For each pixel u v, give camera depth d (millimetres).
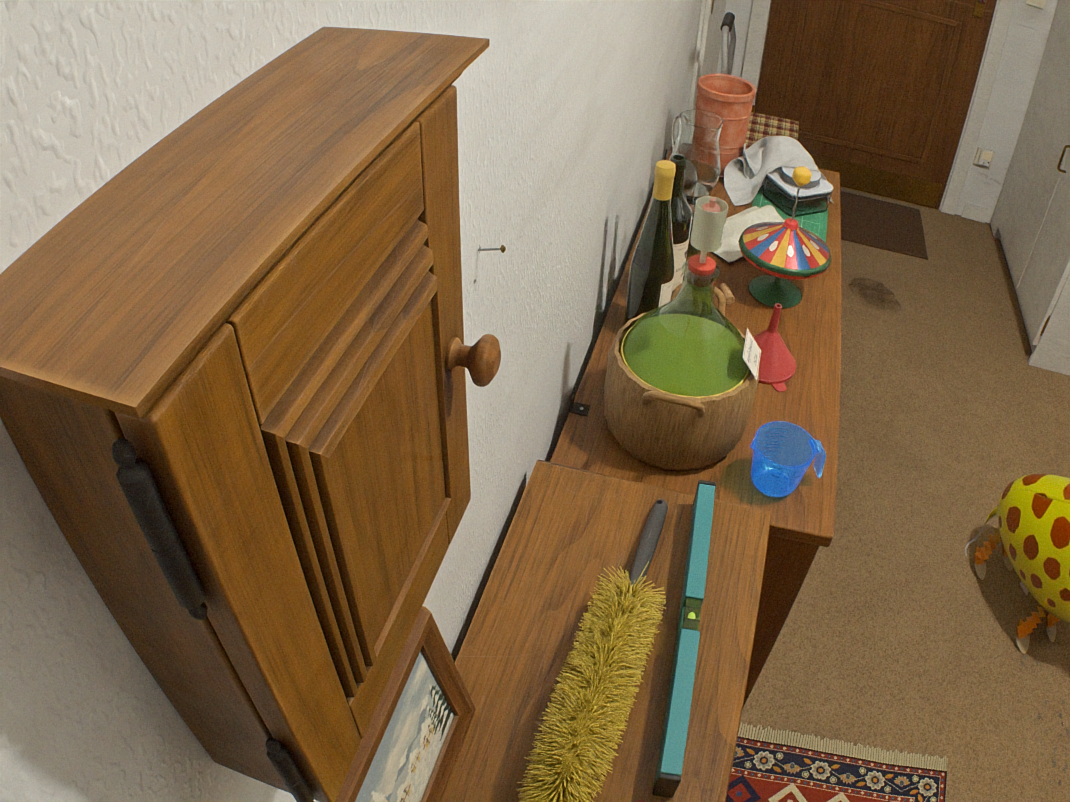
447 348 457
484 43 368
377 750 692
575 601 996
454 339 461
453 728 839
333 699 391
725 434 1211
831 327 1540
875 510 2156
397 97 319
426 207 380
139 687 351
